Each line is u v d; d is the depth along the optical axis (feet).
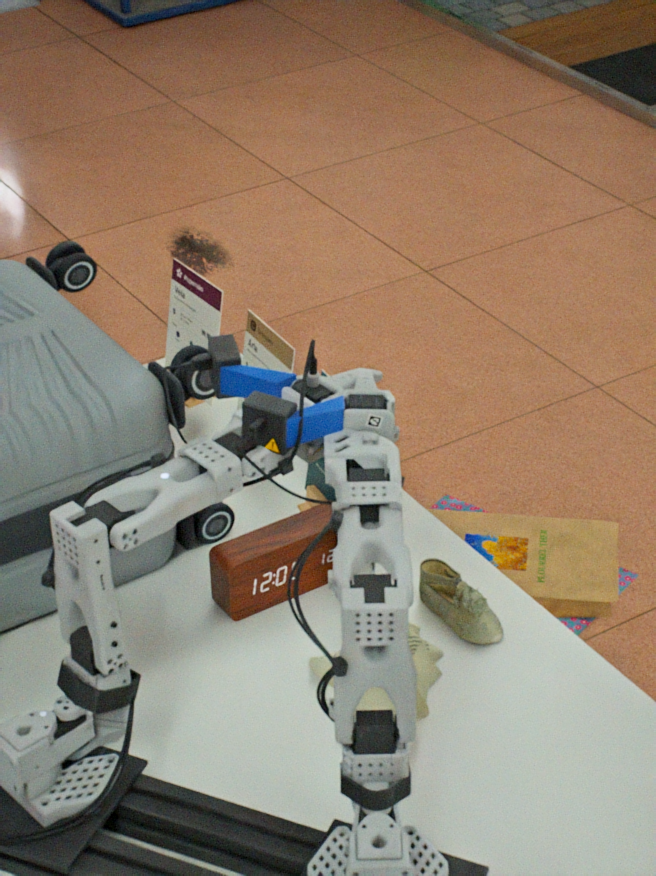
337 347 12.008
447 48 16.655
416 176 14.285
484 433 11.079
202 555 5.994
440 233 13.421
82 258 6.275
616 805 4.980
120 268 13.031
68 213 13.822
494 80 15.969
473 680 5.435
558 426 11.132
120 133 15.114
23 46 16.888
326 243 13.315
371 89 15.843
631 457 10.825
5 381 5.546
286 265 13.027
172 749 5.201
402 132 15.030
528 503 10.436
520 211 13.714
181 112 15.476
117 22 17.302
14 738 4.690
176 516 4.647
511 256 13.084
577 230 13.423
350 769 4.494
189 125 15.234
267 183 14.223
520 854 4.831
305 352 11.959
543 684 5.414
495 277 12.813
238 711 5.334
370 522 4.634
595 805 4.981
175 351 6.887
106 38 17.032
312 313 12.411
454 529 10.203
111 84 16.047
